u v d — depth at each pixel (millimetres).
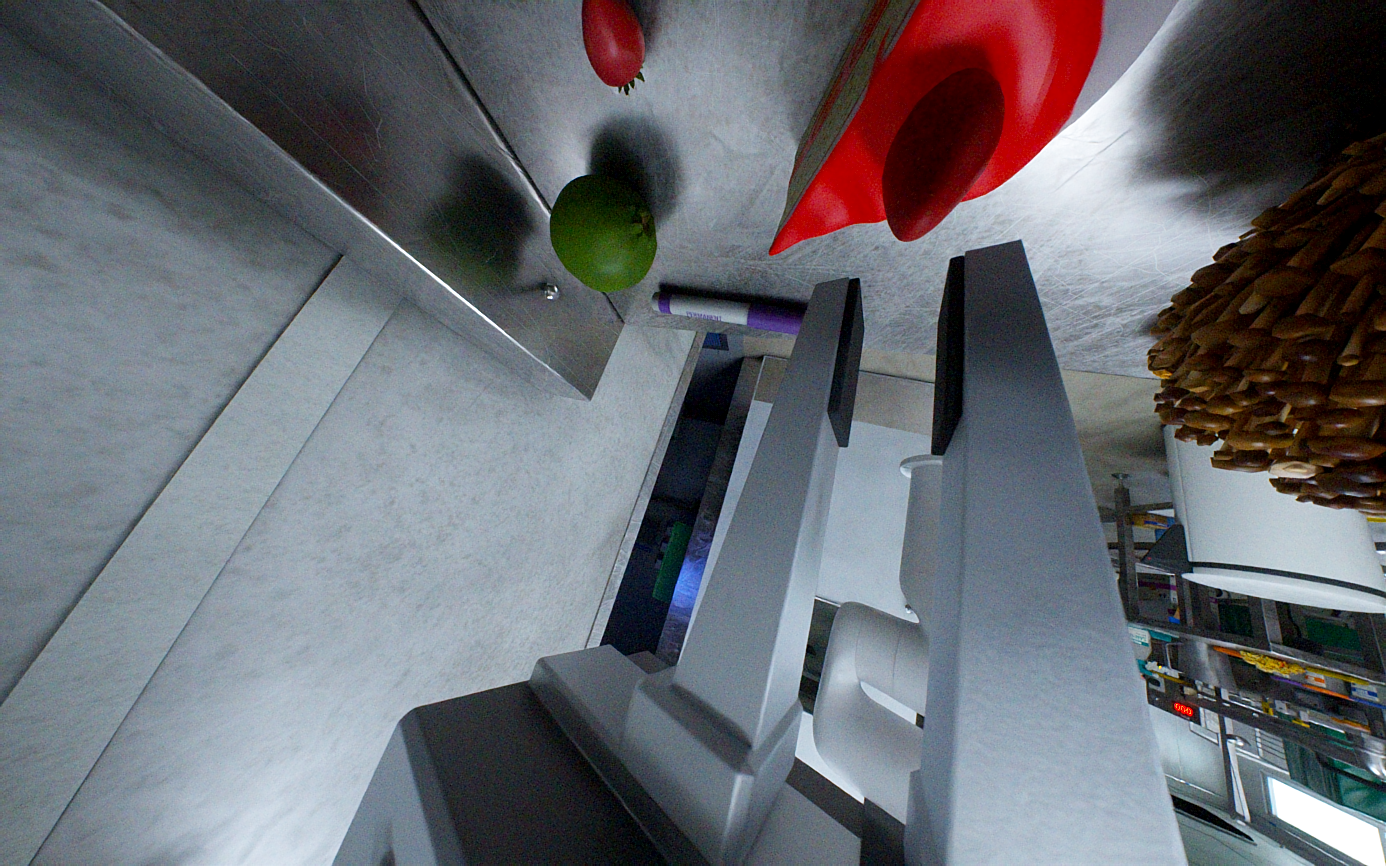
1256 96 86
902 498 1387
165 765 147
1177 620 2917
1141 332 160
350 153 121
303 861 209
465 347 242
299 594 181
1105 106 97
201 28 87
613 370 438
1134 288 142
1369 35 72
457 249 165
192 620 146
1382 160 63
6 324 98
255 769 177
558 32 122
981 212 135
